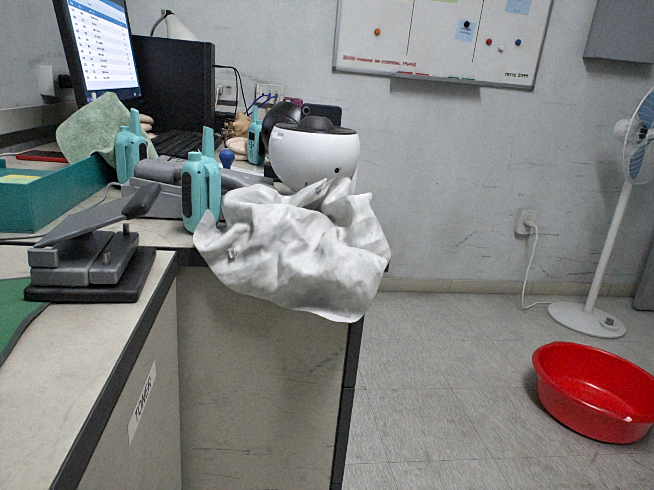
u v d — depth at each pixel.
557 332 1.942
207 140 0.547
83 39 0.892
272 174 0.901
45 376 0.288
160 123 1.399
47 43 1.178
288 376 0.614
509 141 2.015
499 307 2.127
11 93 1.021
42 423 0.250
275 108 0.957
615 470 1.221
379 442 1.243
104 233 0.454
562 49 1.904
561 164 2.086
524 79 1.916
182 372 0.591
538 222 2.176
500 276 2.254
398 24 1.775
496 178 2.068
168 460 0.518
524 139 2.020
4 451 0.230
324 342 0.603
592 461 1.245
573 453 1.268
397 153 1.967
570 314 2.056
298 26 1.742
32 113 1.078
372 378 1.516
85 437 0.252
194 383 0.599
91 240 0.432
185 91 1.376
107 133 0.815
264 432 0.642
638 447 1.313
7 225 0.514
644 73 1.987
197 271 0.545
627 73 1.977
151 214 0.606
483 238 2.167
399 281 2.180
